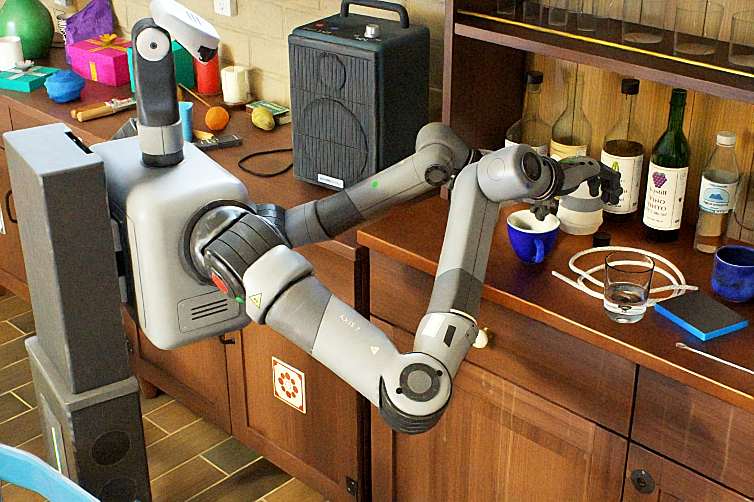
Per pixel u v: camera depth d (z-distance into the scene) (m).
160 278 1.508
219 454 3.002
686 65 1.858
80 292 1.506
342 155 2.390
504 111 2.336
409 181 1.868
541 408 1.981
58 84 3.012
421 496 2.332
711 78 1.791
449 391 1.386
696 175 2.126
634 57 1.902
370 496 2.574
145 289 1.526
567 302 1.890
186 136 2.736
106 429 1.600
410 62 2.338
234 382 2.768
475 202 1.523
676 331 1.801
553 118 2.328
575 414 1.928
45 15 3.401
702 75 1.806
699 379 1.687
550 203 1.934
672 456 1.800
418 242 2.107
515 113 2.368
